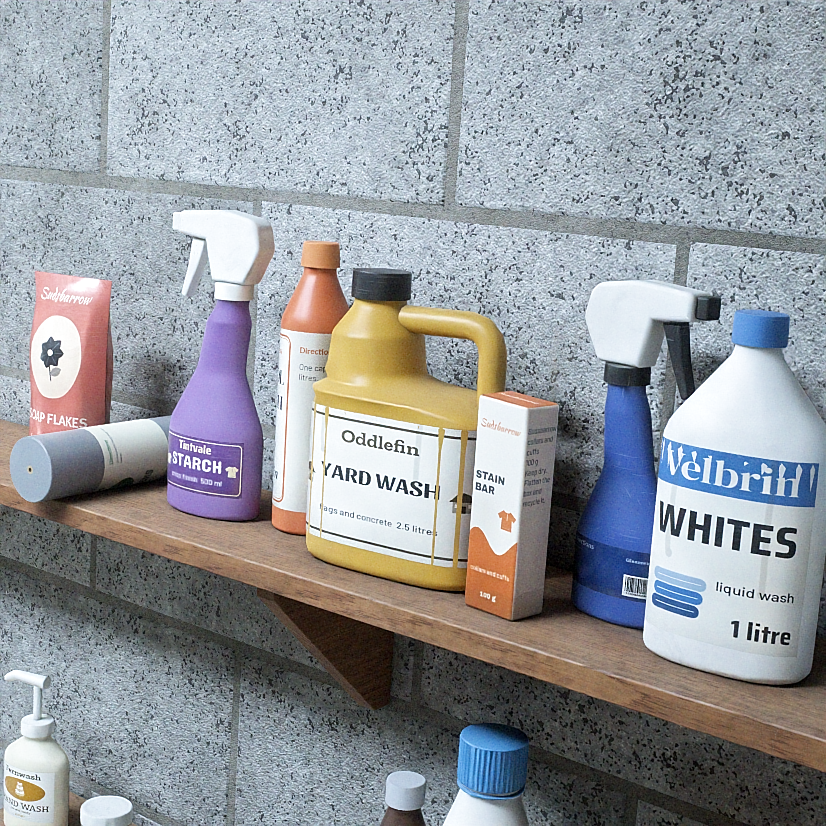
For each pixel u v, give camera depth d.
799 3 0.993
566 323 1.138
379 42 1.226
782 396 0.902
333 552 1.118
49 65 1.502
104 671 1.551
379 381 1.094
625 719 1.142
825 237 0.999
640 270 1.092
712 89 1.040
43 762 1.473
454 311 1.086
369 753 1.319
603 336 1.021
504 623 1.013
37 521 1.599
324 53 1.266
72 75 1.481
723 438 0.910
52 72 1.500
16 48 1.533
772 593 0.907
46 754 1.478
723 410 0.914
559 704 1.181
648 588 0.968
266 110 1.316
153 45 1.402
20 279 1.573
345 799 1.344
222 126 1.354
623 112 1.087
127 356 1.475
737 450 0.905
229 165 1.353
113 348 1.487
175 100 1.390
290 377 1.185
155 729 1.507
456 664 1.245
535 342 1.159
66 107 1.492
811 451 0.892
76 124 1.485
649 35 1.067
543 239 1.144
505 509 1.010
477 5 1.159
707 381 0.933
